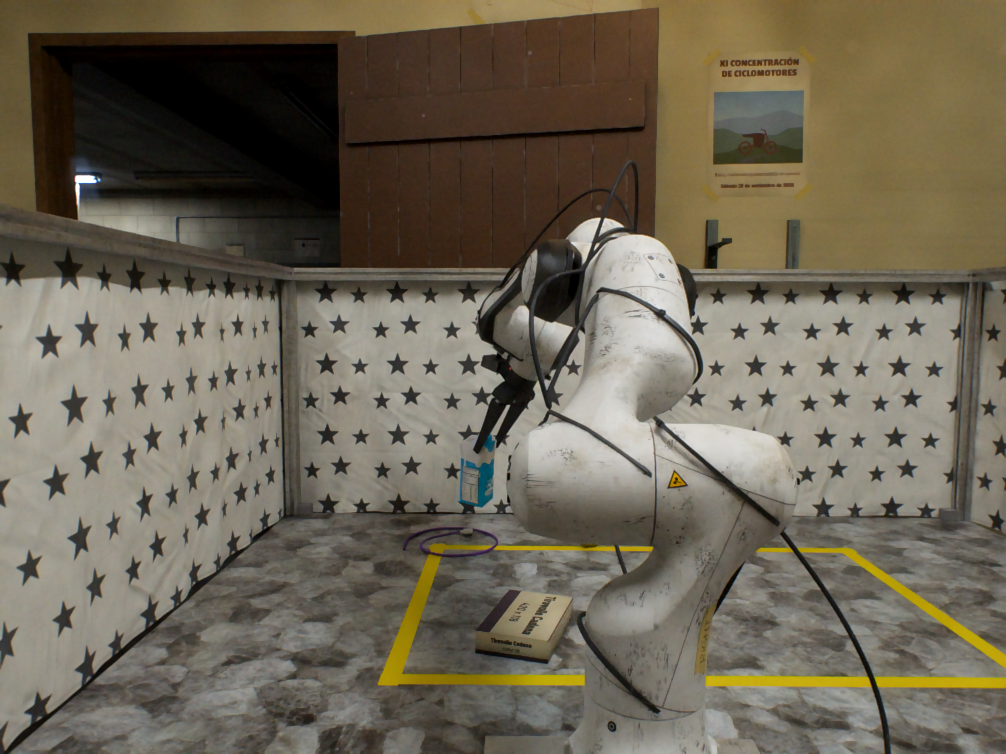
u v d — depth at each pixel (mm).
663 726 620
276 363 1752
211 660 1041
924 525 1736
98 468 1007
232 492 1505
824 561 1476
